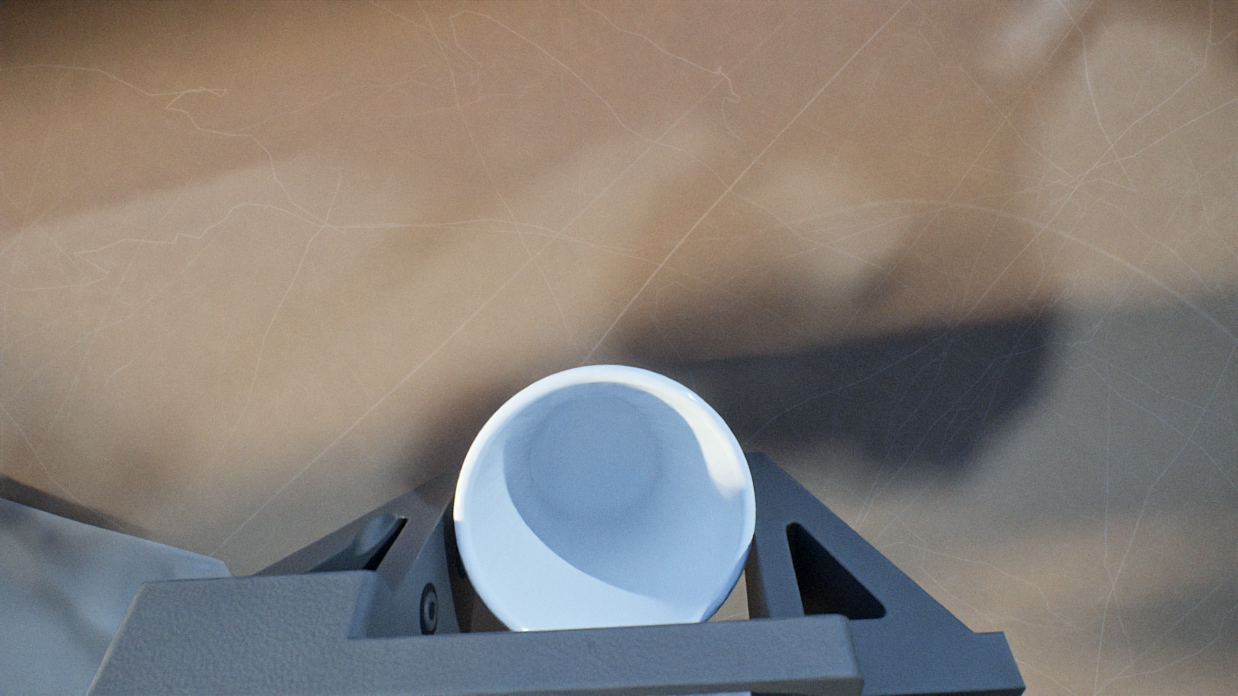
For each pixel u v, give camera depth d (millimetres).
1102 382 185
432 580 113
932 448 183
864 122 179
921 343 182
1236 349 187
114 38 168
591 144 175
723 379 180
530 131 174
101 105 169
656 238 177
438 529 118
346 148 172
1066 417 185
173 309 172
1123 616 188
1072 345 184
